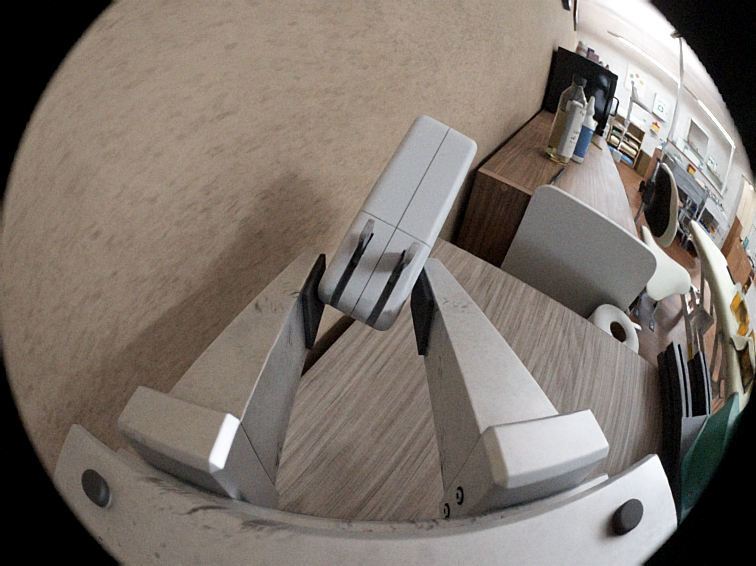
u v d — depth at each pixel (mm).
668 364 226
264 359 54
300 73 114
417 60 181
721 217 1256
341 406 226
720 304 553
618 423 205
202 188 107
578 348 271
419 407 229
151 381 118
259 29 80
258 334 62
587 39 2668
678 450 123
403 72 178
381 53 148
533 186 423
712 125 1369
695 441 112
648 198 704
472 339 65
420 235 90
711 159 1863
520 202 420
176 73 65
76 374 67
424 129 95
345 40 120
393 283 97
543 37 515
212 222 121
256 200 139
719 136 1311
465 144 96
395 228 90
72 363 65
